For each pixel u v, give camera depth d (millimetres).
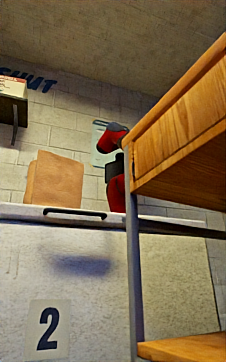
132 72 2241
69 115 2025
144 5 1719
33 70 2088
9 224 802
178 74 2271
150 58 2110
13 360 659
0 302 702
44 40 1944
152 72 2245
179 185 554
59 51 2035
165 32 1900
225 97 376
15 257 763
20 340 682
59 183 1160
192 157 439
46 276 772
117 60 2123
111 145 1323
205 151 421
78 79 2235
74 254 830
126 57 2097
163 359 389
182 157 442
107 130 1287
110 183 1486
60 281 780
